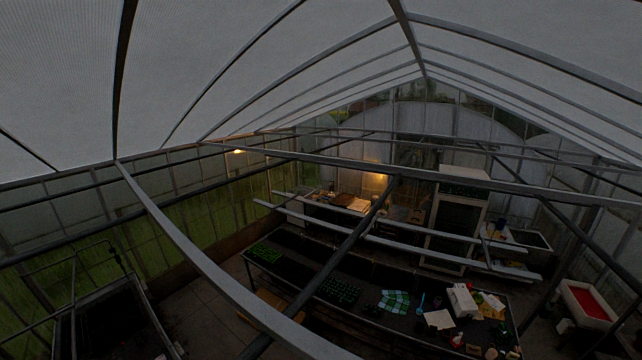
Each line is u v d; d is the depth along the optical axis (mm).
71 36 420
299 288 2063
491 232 2659
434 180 1460
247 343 1991
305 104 2988
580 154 1922
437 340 1355
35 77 460
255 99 1864
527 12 507
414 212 3501
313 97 2706
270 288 2650
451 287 1862
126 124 1250
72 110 755
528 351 1497
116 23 477
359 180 5791
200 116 1853
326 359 251
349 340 2074
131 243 2293
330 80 2061
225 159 3319
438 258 1371
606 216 2532
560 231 3457
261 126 3603
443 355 1559
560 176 4468
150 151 2214
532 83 1092
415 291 1940
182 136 2272
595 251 424
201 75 1112
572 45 518
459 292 1651
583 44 475
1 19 255
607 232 2355
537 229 2473
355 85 2499
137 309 1456
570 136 1851
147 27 566
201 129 2325
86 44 480
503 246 1356
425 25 1091
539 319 1808
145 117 1304
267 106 2425
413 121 4566
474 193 2440
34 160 968
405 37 1411
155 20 555
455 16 809
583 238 489
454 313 1582
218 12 664
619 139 1018
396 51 1696
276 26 908
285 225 4825
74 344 674
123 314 1378
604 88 567
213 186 1157
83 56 516
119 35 493
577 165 1335
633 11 261
